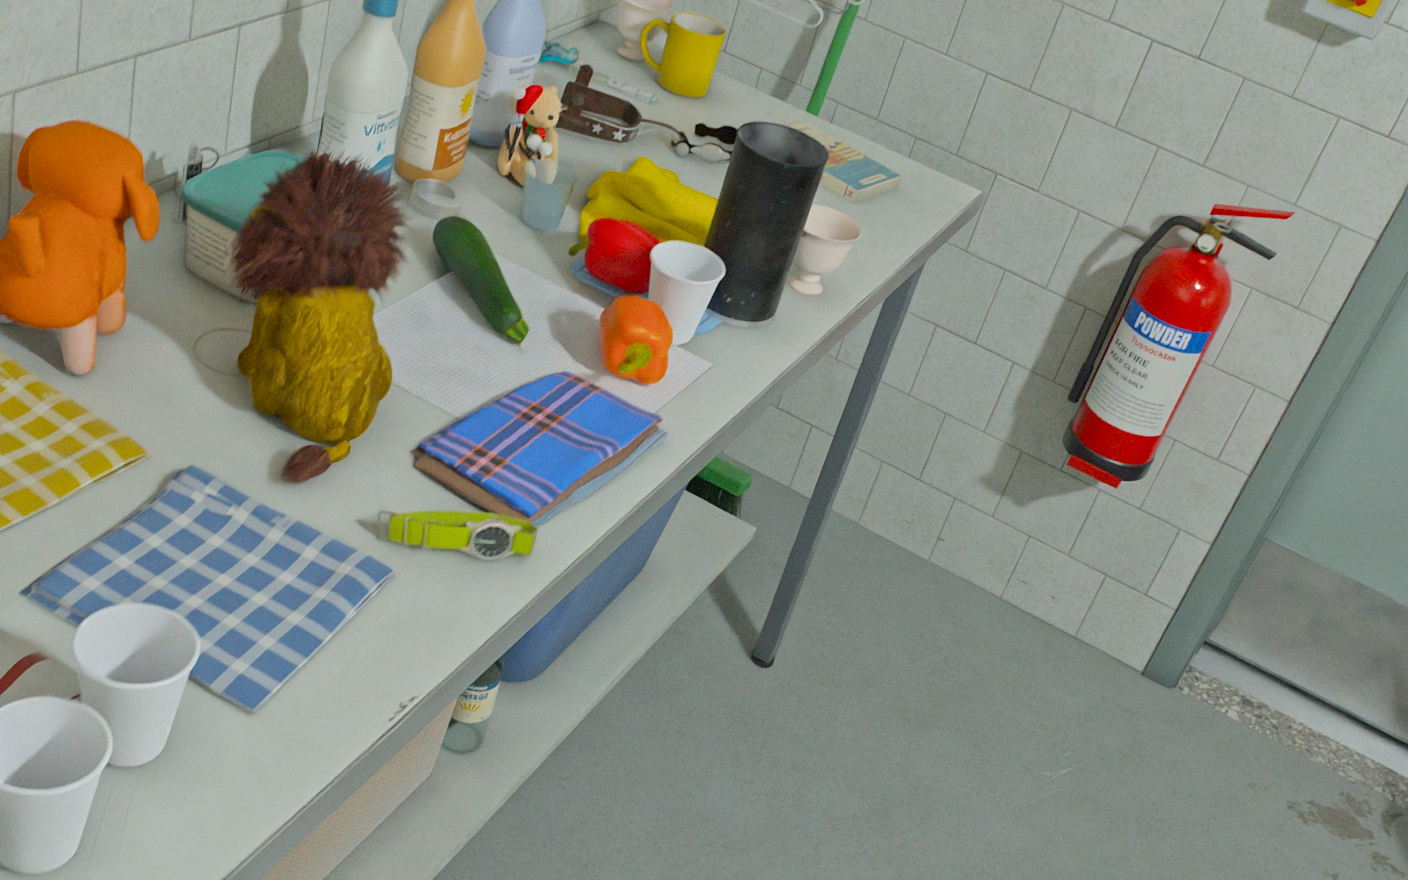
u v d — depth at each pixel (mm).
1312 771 2922
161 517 1314
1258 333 2686
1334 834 2796
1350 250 2570
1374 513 2901
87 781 979
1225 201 2627
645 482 1535
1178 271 2549
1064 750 2792
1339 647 3029
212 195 1592
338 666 1237
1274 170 2574
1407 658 2978
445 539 1362
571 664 2318
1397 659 2987
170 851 1062
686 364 1727
